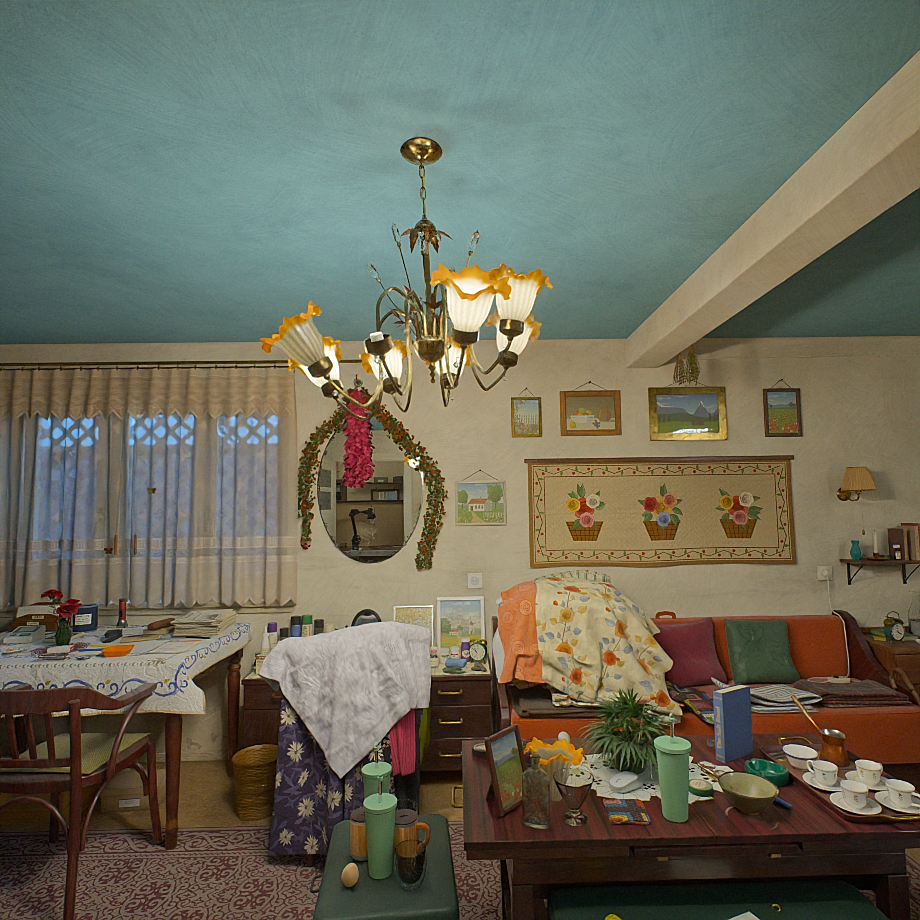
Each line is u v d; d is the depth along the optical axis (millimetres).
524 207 1883
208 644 2651
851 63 1282
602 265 2351
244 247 2141
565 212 1919
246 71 1279
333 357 1624
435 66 1273
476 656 3064
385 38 1195
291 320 1303
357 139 1522
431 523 3301
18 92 1333
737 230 2047
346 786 2175
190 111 1405
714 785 1628
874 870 1421
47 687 2345
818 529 3377
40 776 2048
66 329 3075
